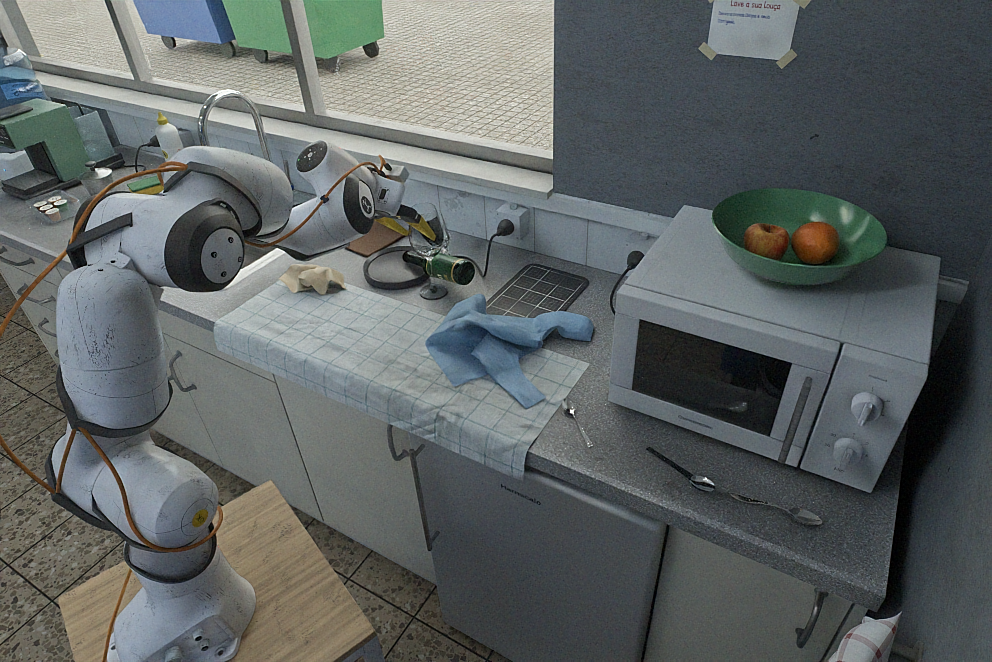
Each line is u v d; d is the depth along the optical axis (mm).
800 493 1064
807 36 1132
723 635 1232
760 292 1057
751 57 1195
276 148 2020
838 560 965
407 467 1507
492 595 1556
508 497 1279
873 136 1164
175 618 948
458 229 1810
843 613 1033
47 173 2147
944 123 1099
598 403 1250
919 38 1053
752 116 1251
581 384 1295
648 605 1255
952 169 1130
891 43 1076
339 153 1141
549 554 1318
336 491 1791
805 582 1038
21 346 2988
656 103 1333
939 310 1265
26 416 2611
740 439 1117
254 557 1142
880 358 920
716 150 1323
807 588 1044
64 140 2098
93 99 2359
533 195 1584
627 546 1165
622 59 1320
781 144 1252
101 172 2068
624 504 1103
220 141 2147
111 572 1129
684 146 1353
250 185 864
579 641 1458
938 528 885
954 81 1060
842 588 948
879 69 1104
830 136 1200
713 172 1352
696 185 1387
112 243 764
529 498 1242
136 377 761
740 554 1021
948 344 1214
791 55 1159
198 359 1779
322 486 1822
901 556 1042
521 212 1626
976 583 680
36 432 2536
